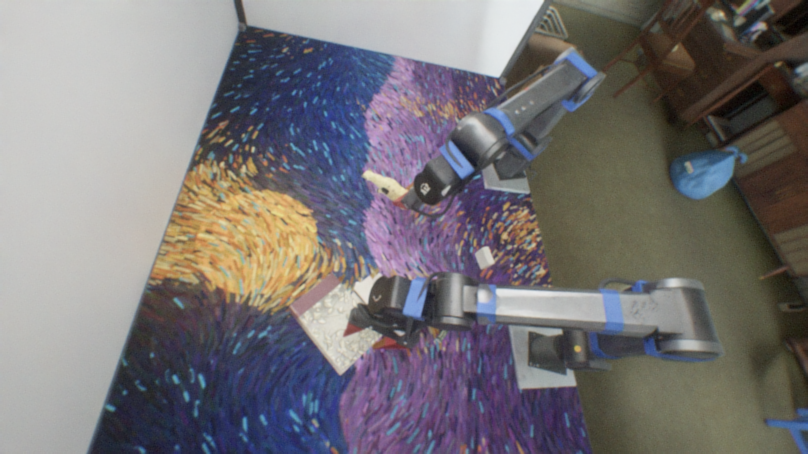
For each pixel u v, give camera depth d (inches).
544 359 26.47
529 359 27.52
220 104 32.38
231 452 20.34
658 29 128.02
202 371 21.91
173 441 19.87
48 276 15.23
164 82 23.61
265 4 36.57
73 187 16.27
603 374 64.08
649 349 14.59
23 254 13.88
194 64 27.93
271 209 28.60
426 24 39.30
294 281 26.24
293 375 23.17
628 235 84.12
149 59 21.57
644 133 108.92
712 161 90.01
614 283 75.51
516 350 27.81
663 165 103.04
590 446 26.07
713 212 98.34
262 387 22.36
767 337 80.04
